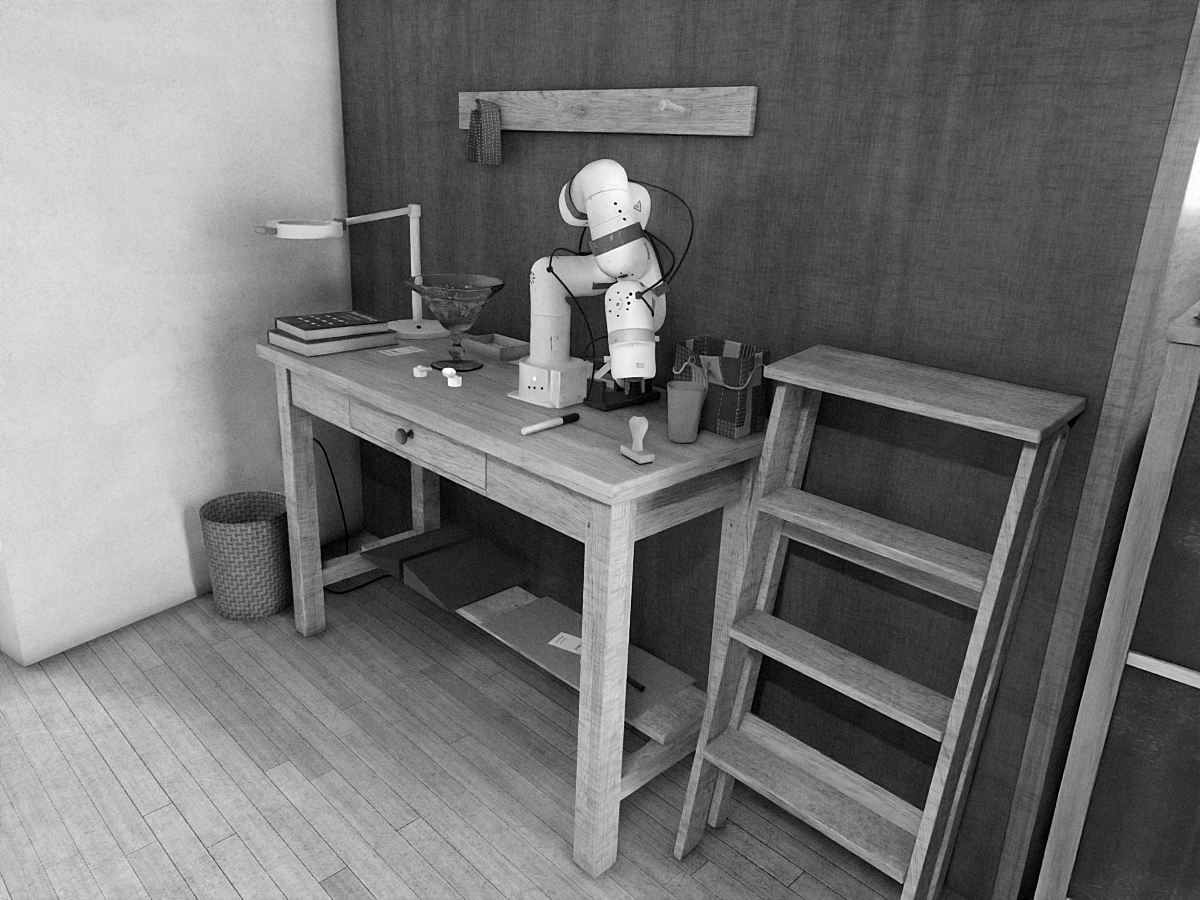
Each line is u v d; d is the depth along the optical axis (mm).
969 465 1469
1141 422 1336
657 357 1920
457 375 1943
